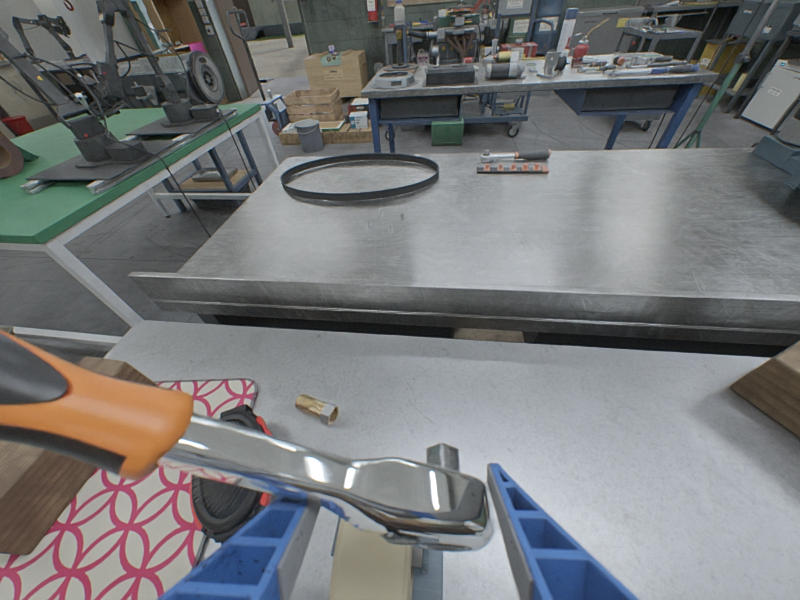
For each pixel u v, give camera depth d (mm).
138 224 2528
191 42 4917
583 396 379
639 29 2961
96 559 294
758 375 342
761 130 3017
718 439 334
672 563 267
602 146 3001
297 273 574
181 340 489
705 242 556
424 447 350
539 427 357
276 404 400
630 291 404
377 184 818
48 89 1028
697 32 2572
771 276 486
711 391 372
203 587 80
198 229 2401
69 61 3966
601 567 83
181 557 291
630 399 372
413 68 1910
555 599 89
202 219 2511
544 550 89
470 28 2873
